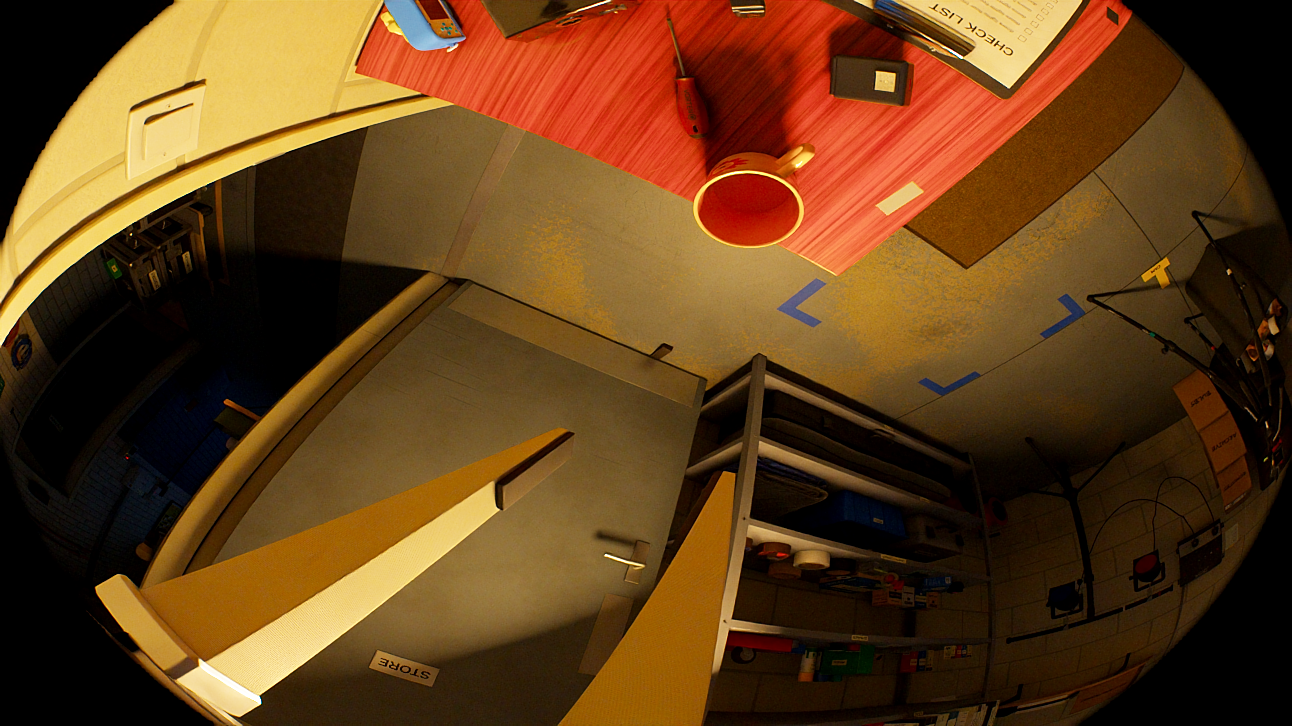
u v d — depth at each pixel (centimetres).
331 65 35.7
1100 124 80.6
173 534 72.3
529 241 159.6
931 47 28.5
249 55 23.8
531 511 124.2
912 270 138.9
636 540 131.3
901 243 132.4
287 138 38.6
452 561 103.7
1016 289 133.7
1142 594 110.4
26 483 75.3
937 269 136.3
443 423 131.7
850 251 48.3
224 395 353.3
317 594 5.2
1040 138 92.6
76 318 134.5
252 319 238.4
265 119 34.0
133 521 232.4
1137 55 51.1
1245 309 63.1
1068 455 196.0
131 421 219.3
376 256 178.2
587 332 187.2
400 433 123.0
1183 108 56.3
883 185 41.4
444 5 30.9
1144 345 133.1
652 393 179.0
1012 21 22.9
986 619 185.8
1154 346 131.6
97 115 11.8
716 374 196.2
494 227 157.2
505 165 136.5
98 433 185.8
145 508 254.3
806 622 149.0
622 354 187.0
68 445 156.9
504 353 161.1
